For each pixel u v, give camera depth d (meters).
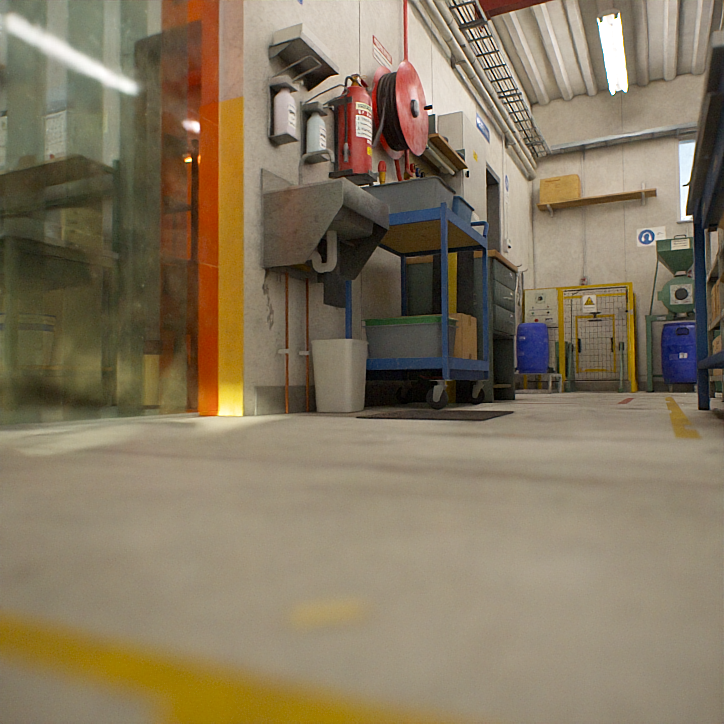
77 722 0.221
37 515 0.572
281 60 2.549
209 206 2.351
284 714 0.224
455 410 2.505
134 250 3.492
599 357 7.267
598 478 0.767
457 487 0.708
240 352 2.267
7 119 4.002
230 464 0.923
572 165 7.468
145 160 3.583
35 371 3.006
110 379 3.428
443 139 3.767
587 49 6.411
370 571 0.396
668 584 0.366
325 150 2.505
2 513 0.582
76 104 3.727
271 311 2.440
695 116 6.905
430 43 4.269
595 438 1.302
